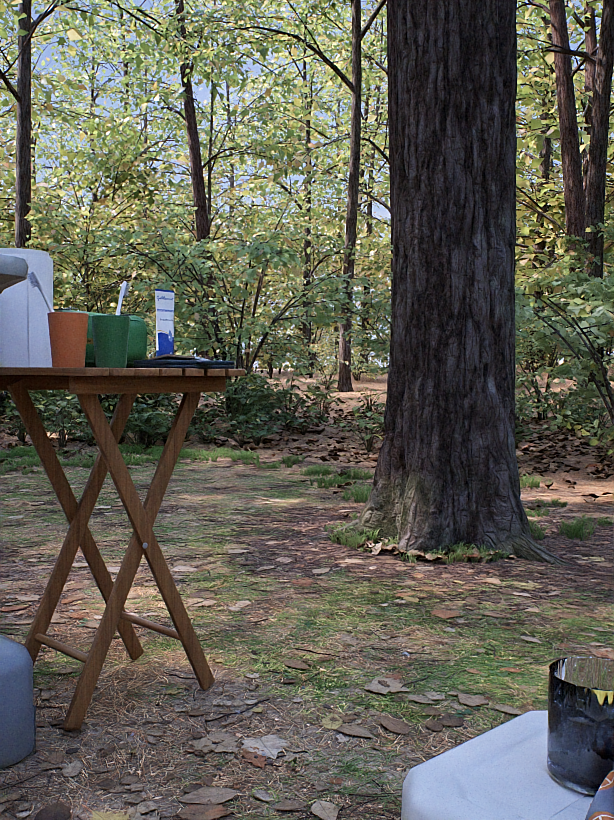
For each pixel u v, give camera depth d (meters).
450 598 2.404
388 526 3.163
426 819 0.665
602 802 0.642
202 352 33.481
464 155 2.926
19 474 5.162
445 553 2.918
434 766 0.731
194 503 4.086
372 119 28.287
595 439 4.315
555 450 6.928
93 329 1.594
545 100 25.960
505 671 1.818
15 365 1.613
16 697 1.368
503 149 2.966
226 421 8.218
